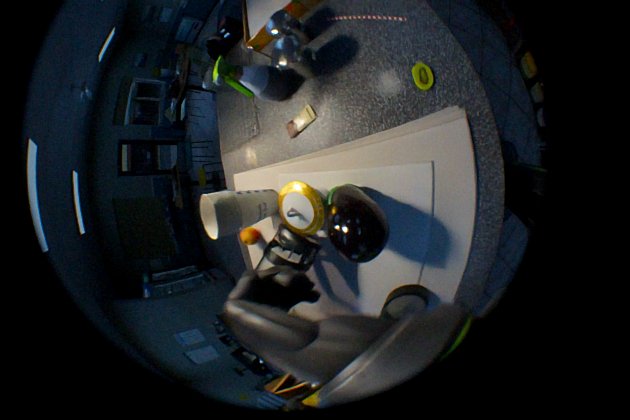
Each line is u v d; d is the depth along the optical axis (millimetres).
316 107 361
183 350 814
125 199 2631
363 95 287
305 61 305
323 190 327
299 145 393
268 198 394
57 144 671
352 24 289
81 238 900
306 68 322
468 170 146
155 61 4045
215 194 321
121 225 2306
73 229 730
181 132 4168
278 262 251
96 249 1357
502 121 355
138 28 3307
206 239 3392
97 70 2018
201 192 3333
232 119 609
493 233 81
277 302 94
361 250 154
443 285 126
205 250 3588
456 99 165
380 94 264
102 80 2512
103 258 1477
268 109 469
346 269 284
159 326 941
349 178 300
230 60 622
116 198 2448
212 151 2823
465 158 152
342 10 301
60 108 688
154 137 3699
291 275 82
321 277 324
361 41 280
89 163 2022
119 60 2978
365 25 269
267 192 411
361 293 247
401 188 231
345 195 228
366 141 281
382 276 226
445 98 180
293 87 407
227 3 789
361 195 217
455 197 159
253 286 76
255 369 482
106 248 1695
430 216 188
